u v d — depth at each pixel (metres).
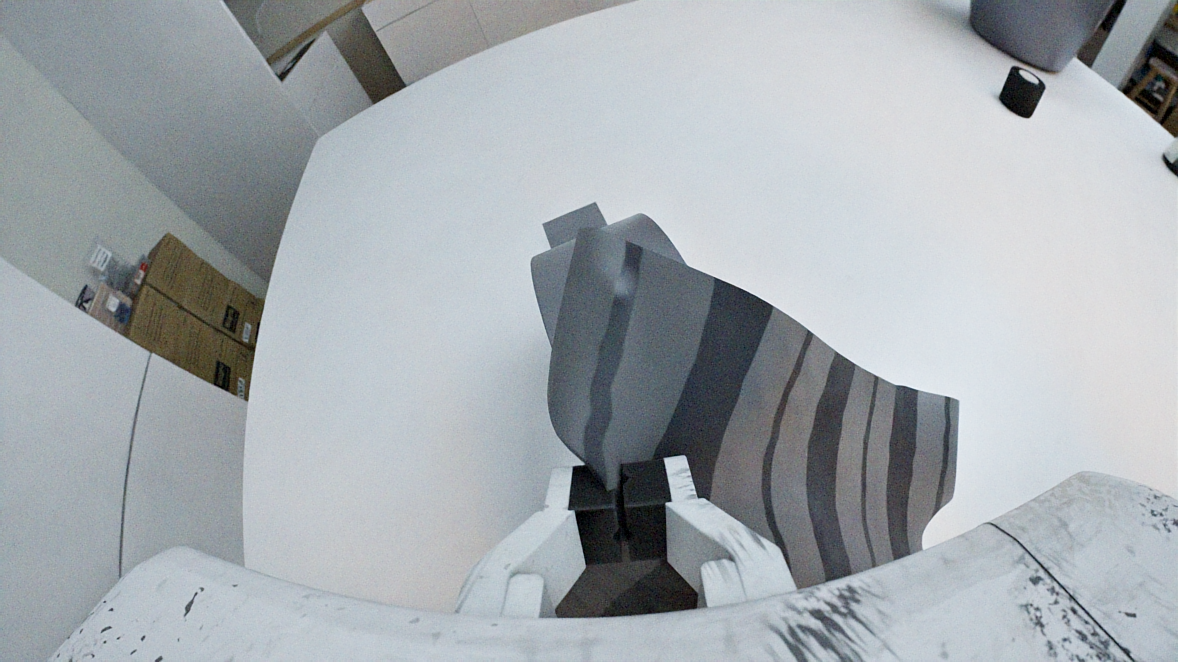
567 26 0.591
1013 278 0.230
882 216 0.286
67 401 0.203
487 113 0.482
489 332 0.311
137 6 0.409
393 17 1.263
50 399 0.181
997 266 0.239
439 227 0.387
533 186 0.384
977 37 0.411
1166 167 0.211
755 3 0.529
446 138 0.475
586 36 0.550
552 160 0.398
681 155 0.363
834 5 0.499
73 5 0.290
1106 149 0.254
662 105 0.410
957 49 0.396
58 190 0.431
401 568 0.233
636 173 0.362
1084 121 0.283
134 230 0.705
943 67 0.375
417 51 1.430
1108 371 0.167
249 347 1.007
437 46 1.447
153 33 0.487
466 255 0.358
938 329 0.232
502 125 0.457
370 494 0.265
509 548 0.064
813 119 0.357
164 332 0.650
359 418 0.299
